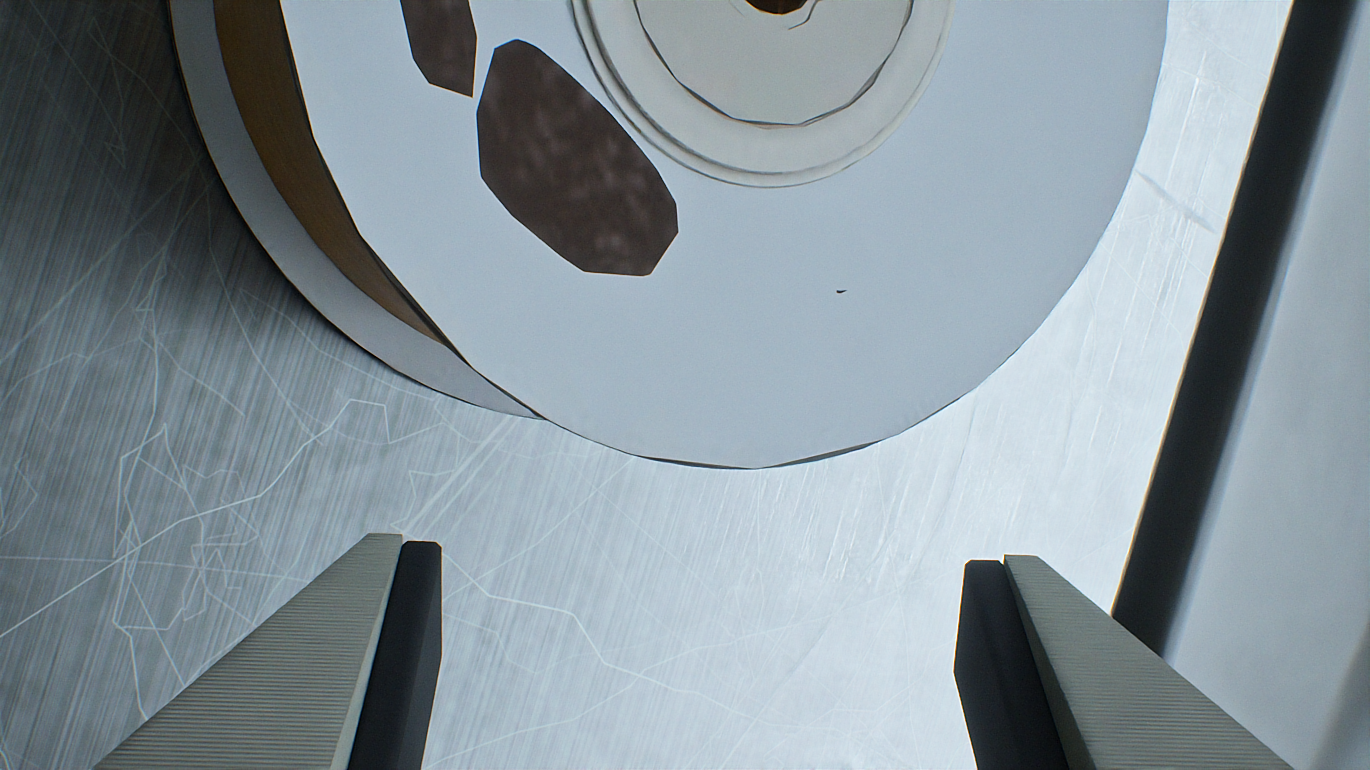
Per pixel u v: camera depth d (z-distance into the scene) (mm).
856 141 233
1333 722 343
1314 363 331
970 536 302
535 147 215
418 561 101
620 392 223
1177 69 311
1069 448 309
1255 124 320
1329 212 329
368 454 255
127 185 237
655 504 275
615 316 222
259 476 248
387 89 206
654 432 225
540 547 268
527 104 214
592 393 221
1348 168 330
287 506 251
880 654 296
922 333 241
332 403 252
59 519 237
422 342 254
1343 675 343
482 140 212
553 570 269
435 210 210
